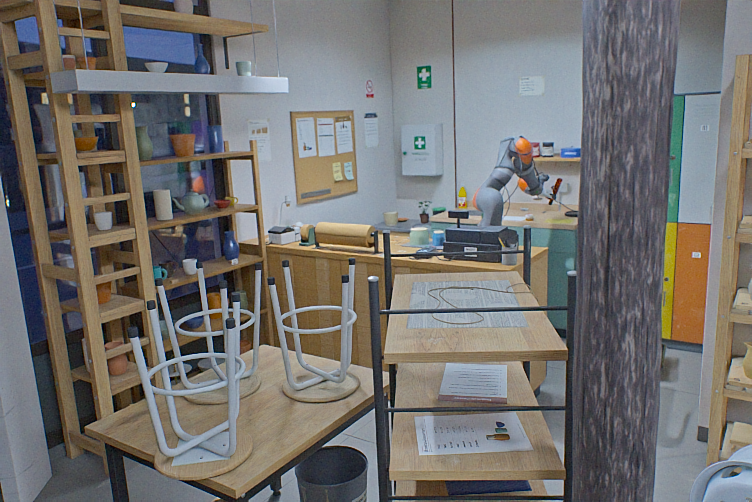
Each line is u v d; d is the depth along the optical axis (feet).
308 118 15.695
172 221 11.462
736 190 8.342
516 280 6.727
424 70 18.142
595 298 3.978
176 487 9.875
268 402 7.398
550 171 16.664
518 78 16.643
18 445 9.329
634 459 4.108
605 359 4.012
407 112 18.745
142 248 10.382
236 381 6.538
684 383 12.717
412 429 5.675
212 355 6.546
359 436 11.198
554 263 15.077
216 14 13.055
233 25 11.838
